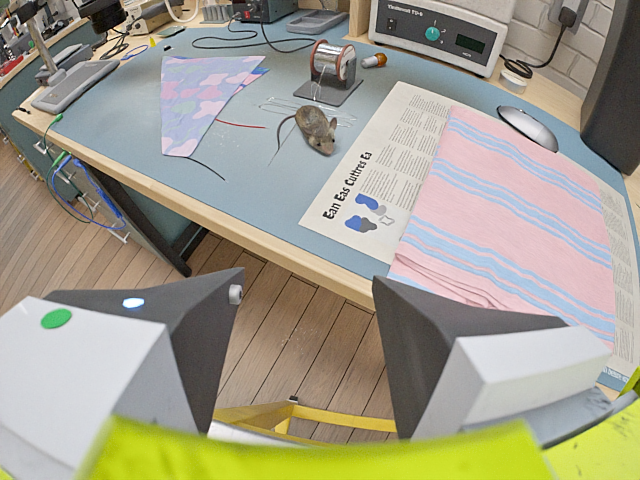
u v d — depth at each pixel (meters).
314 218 0.255
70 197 1.237
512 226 0.239
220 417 0.215
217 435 0.182
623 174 0.313
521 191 0.263
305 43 0.452
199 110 0.342
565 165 0.279
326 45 0.317
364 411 0.858
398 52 0.437
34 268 1.109
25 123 0.449
